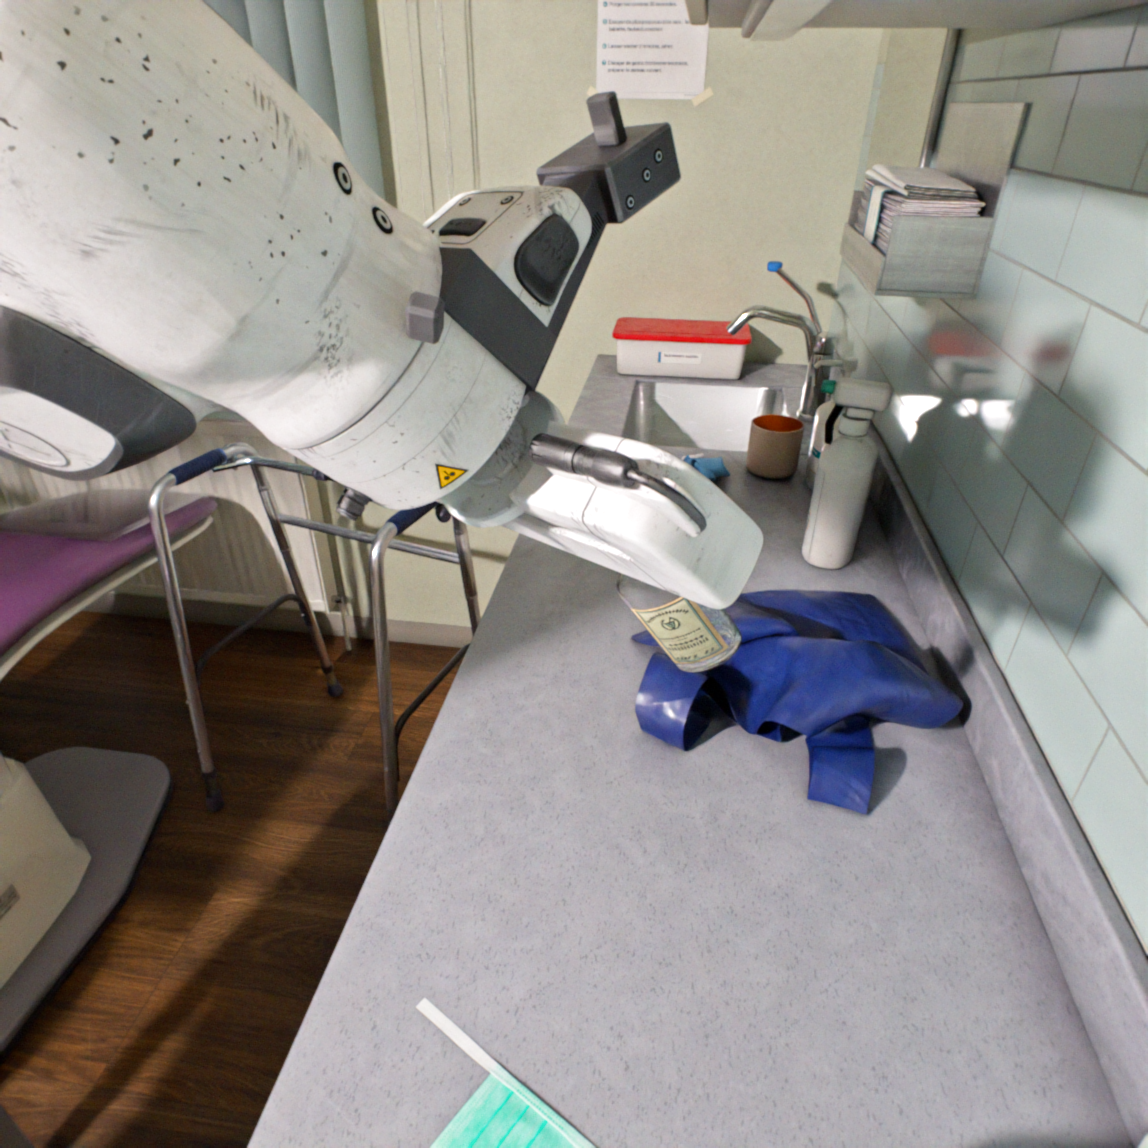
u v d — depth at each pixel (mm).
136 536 1619
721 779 664
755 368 1693
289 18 1422
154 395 229
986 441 763
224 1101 1258
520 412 321
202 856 1663
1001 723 640
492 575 2153
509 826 619
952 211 803
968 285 819
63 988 1414
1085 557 563
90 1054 1317
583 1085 457
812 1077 462
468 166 1618
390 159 1632
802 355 1721
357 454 247
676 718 671
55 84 157
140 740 1960
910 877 582
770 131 1508
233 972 1443
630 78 1494
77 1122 1230
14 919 1408
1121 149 561
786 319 1335
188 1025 1360
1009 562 688
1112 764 508
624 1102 449
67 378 215
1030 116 724
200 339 201
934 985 511
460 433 253
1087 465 571
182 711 2054
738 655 771
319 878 1619
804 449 1299
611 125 299
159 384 229
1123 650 507
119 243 177
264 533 2075
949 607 780
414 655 2270
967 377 829
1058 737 579
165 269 184
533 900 562
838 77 1447
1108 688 520
